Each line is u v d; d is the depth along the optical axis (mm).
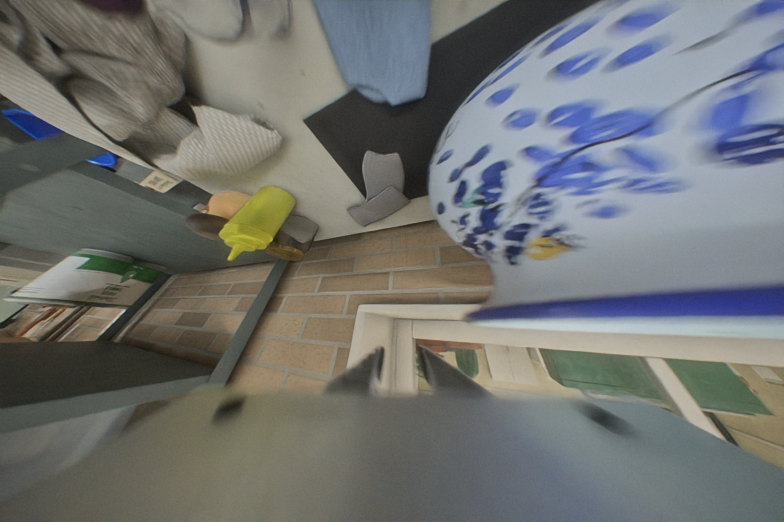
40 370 314
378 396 50
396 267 396
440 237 400
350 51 161
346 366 307
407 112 206
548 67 80
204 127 199
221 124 200
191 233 421
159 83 163
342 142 245
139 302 767
